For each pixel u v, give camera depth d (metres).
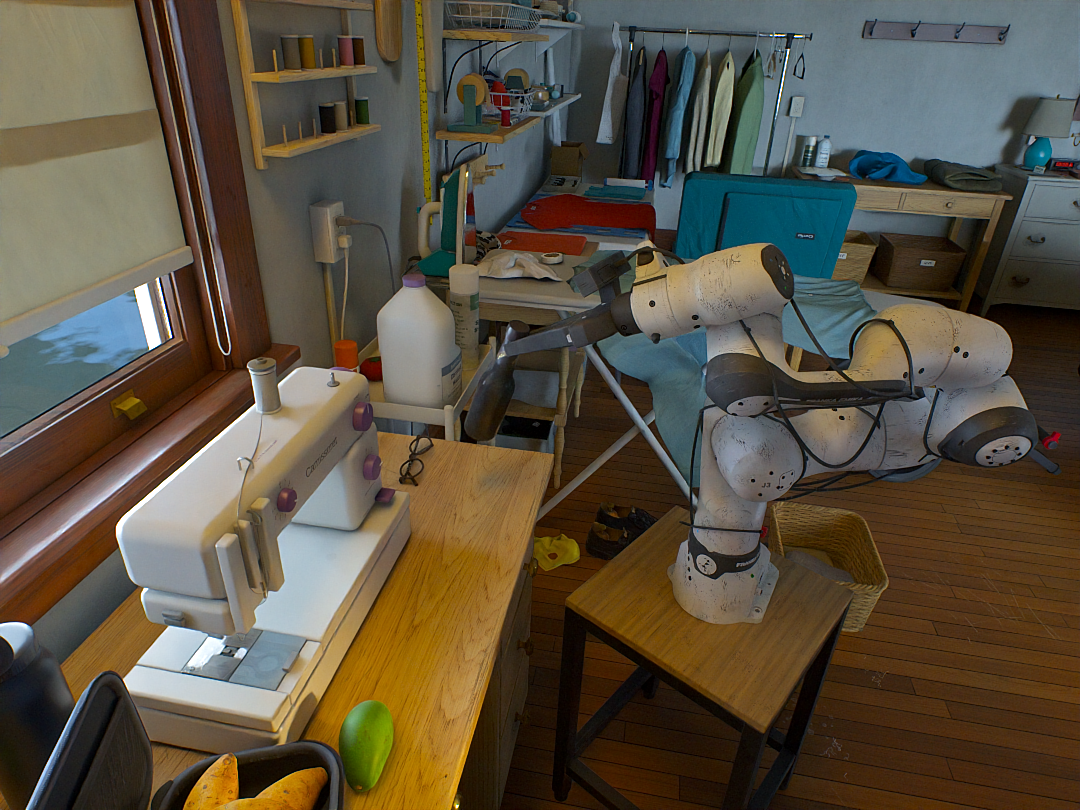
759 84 3.837
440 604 0.950
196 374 1.132
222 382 1.132
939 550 2.275
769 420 1.023
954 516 2.444
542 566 2.126
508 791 1.492
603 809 1.466
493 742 1.207
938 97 4.230
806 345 1.549
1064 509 2.510
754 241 2.635
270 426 0.795
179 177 1.018
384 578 0.969
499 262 1.756
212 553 0.630
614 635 1.162
